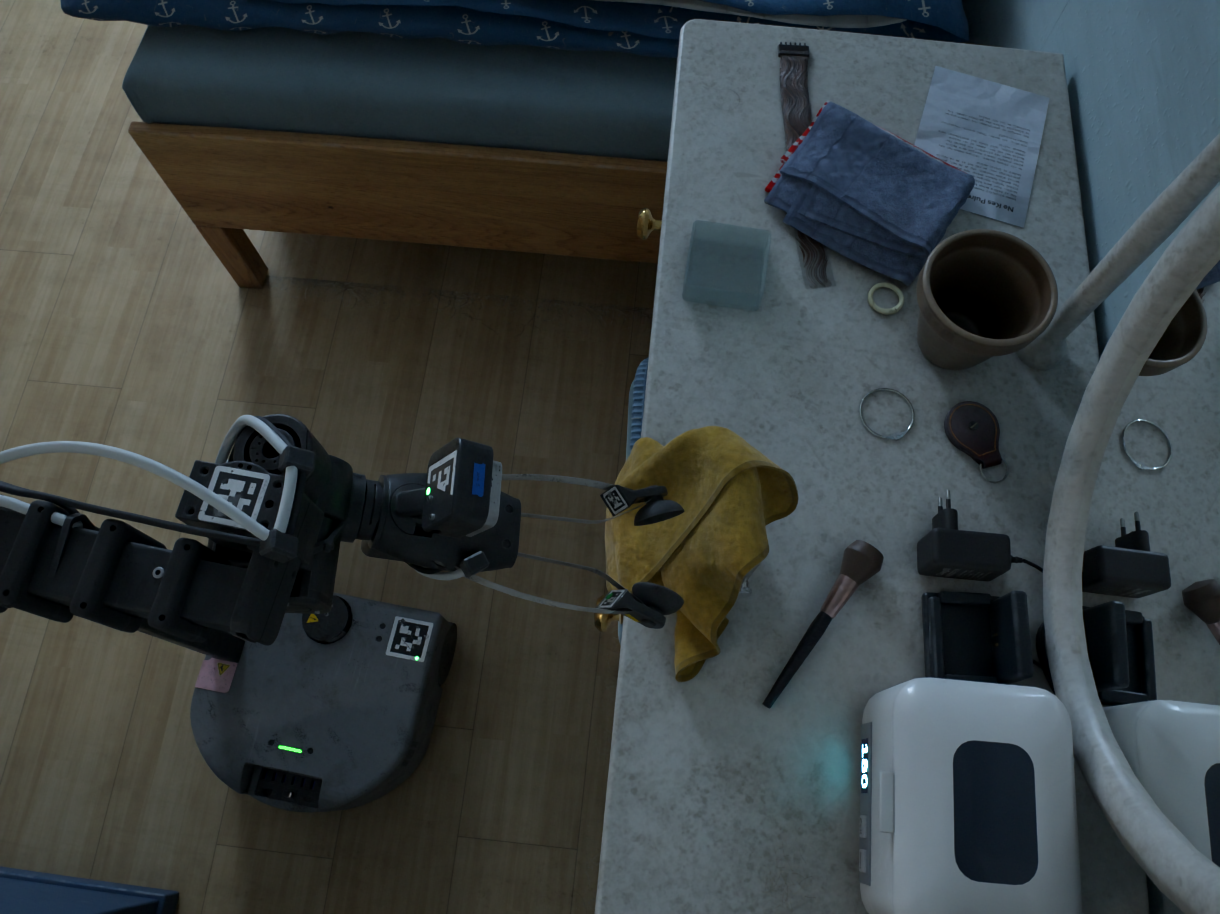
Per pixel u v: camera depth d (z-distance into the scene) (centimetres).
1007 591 73.6
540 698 144.3
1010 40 114.3
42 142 182.9
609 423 161.3
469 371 164.7
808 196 84.2
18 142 182.9
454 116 124.2
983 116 90.9
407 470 157.8
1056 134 90.4
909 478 77.0
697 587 68.8
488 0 116.5
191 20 119.8
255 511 44.0
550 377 164.4
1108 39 87.5
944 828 57.1
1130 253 65.1
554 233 144.1
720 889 65.6
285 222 148.3
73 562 44.0
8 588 42.6
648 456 76.4
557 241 146.1
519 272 172.2
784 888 65.6
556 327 168.1
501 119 123.9
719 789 68.0
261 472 44.7
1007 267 76.1
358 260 172.9
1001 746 58.9
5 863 134.5
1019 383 80.3
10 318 168.1
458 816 137.9
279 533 42.8
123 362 164.9
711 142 89.5
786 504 72.4
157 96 125.4
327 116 126.4
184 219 176.1
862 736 67.8
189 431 160.1
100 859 135.0
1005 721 59.6
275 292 170.3
